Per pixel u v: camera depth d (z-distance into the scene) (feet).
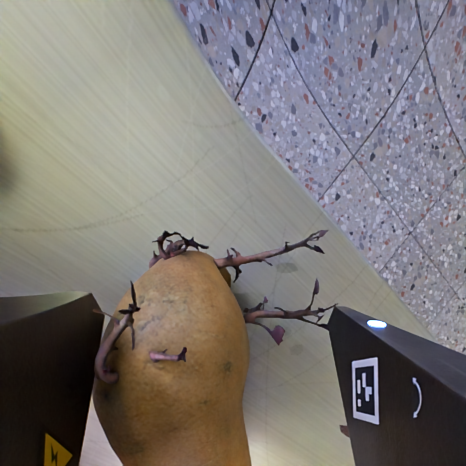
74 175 0.373
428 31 3.083
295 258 0.473
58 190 0.373
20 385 0.211
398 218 3.490
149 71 0.371
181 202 0.406
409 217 3.527
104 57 0.363
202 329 0.329
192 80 0.380
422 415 0.217
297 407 0.551
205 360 0.330
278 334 0.413
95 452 0.467
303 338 0.515
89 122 0.367
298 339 0.513
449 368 0.219
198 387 0.328
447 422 0.193
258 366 0.505
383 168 3.274
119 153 0.377
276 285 0.476
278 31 2.732
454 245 3.816
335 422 0.587
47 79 0.358
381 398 0.274
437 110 3.278
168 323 0.315
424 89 3.185
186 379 0.320
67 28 0.357
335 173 3.142
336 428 0.592
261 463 0.563
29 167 0.366
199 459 0.358
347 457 0.622
